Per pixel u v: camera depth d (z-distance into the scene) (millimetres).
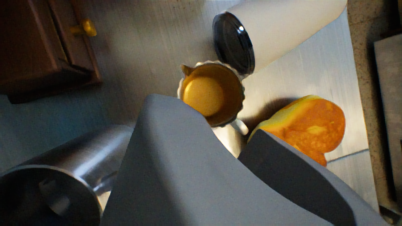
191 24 280
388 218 1485
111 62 270
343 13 311
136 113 282
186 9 277
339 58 318
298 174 85
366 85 1342
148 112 61
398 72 1137
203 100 292
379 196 1453
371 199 355
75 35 230
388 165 1432
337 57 317
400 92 1157
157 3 271
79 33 227
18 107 260
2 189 140
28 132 265
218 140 59
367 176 349
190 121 66
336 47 315
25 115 262
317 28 244
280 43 221
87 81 258
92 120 275
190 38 282
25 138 265
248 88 302
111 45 268
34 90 250
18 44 162
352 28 1284
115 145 196
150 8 270
